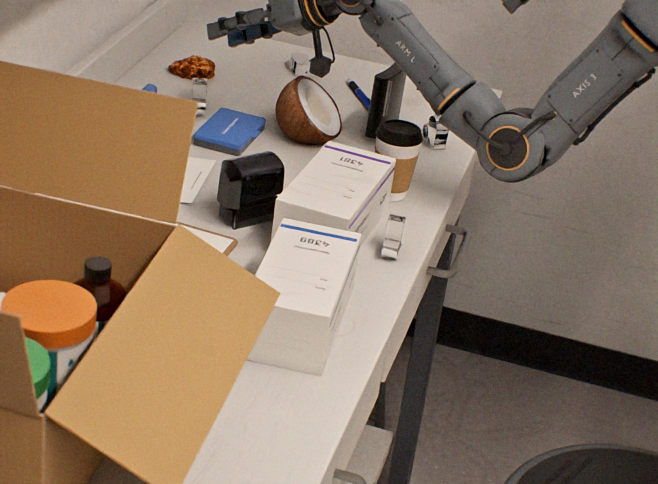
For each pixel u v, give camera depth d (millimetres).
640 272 3042
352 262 1639
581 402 3132
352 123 2149
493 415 3050
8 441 1194
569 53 2866
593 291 3097
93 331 1447
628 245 3022
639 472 2509
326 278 1580
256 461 1407
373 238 1838
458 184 2009
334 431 1465
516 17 2864
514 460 2918
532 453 2946
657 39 1717
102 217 1495
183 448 1231
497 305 3185
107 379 1241
